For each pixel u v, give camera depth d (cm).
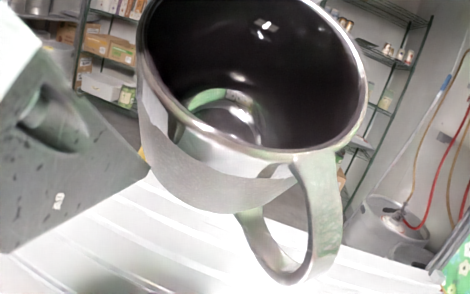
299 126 14.0
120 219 29.8
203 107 15.8
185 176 9.4
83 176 5.3
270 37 12.9
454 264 34.3
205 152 7.2
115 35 270.4
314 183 7.0
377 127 233.4
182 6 10.0
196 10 10.9
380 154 208.8
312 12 10.7
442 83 145.6
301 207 220.3
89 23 247.0
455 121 108.8
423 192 133.7
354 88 9.5
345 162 263.7
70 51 158.9
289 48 12.8
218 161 7.4
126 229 28.8
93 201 6.1
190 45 12.8
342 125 8.8
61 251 22.4
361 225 117.1
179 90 14.9
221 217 37.3
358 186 219.9
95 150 5.4
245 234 12.0
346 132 7.9
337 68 10.8
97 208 29.9
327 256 7.3
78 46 249.0
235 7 11.6
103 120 5.2
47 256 21.2
